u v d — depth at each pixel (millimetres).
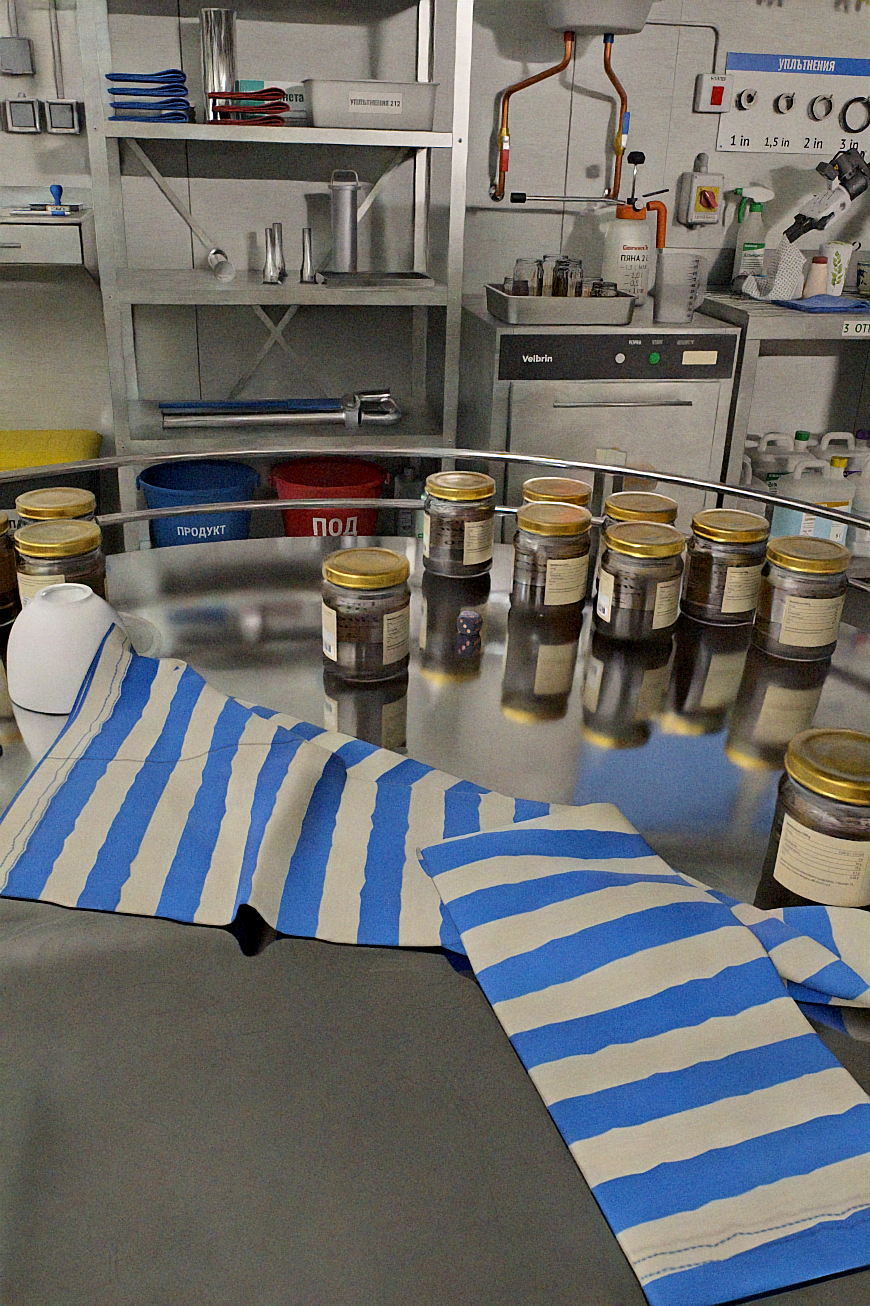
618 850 630
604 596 911
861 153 2895
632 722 787
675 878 609
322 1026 508
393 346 3111
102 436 2976
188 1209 420
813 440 3481
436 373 3166
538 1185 434
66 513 919
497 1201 427
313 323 3044
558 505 965
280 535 3275
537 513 943
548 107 2932
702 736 771
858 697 834
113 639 778
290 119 2687
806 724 792
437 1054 495
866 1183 437
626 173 3039
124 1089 472
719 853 643
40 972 536
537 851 605
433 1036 505
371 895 591
